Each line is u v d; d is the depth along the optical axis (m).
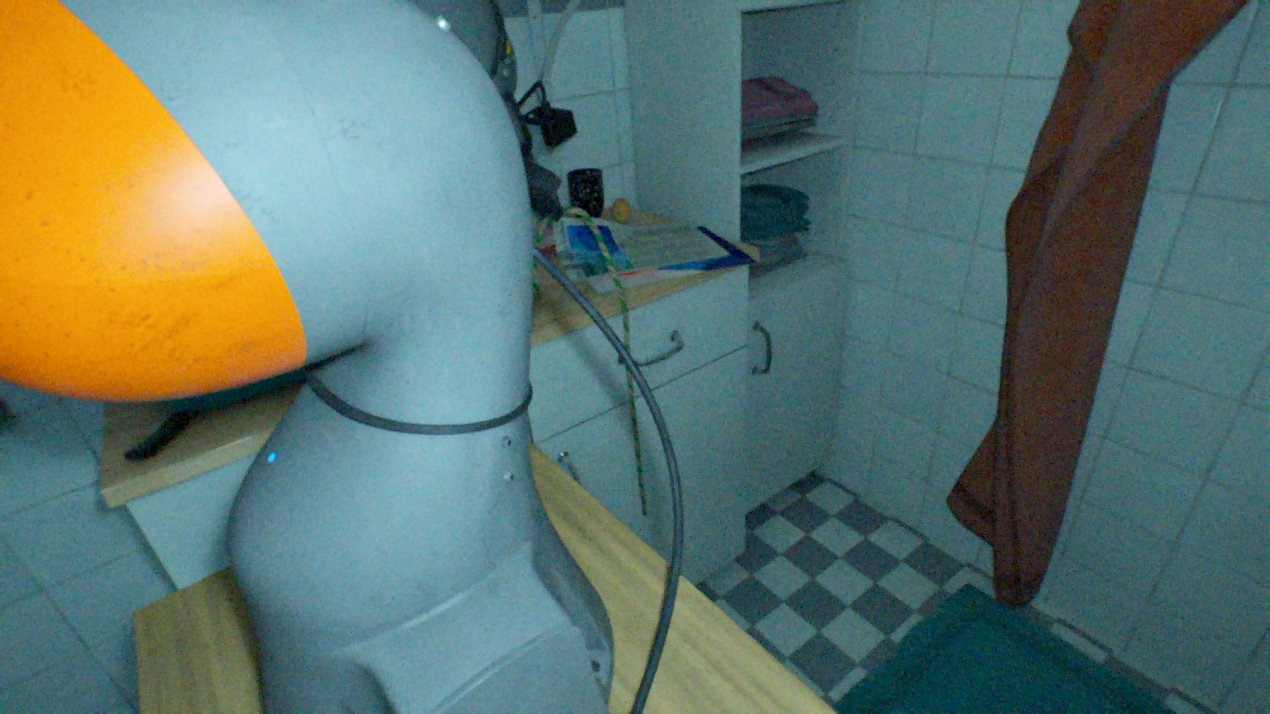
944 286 1.303
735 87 1.096
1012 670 1.241
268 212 0.212
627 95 1.336
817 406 1.600
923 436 1.477
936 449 1.459
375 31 0.237
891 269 1.391
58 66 0.189
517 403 0.340
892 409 1.523
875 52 1.249
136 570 1.093
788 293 1.363
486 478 0.325
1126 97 0.796
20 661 1.037
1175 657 1.184
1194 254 0.954
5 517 0.957
